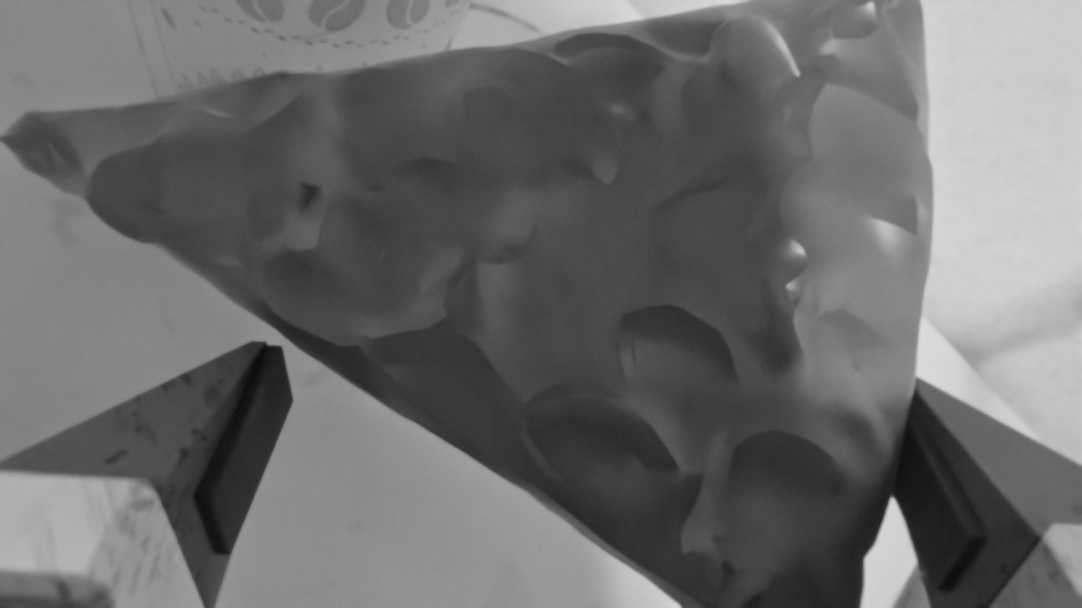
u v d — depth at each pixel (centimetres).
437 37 16.5
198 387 8.3
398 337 7.5
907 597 24.2
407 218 7.8
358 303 7.6
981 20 23.7
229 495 7.8
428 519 20.3
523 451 7.7
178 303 20.2
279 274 7.5
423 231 7.8
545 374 7.8
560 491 7.8
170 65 16.7
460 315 7.5
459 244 7.8
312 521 19.2
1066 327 27.5
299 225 7.6
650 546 7.7
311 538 19.1
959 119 25.9
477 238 7.8
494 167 7.9
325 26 14.2
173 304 20.1
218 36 14.8
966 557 7.7
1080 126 23.6
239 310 20.6
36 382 18.3
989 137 25.6
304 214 7.6
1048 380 29.2
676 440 7.8
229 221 7.6
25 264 19.2
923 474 8.4
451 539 20.3
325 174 7.7
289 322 7.6
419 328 7.5
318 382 20.6
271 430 9.1
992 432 8.3
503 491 21.3
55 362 18.6
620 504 7.7
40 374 18.4
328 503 19.5
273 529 18.9
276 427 9.2
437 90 8.0
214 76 16.1
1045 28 22.7
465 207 7.9
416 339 7.5
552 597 20.6
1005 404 29.5
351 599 18.9
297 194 7.7
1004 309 28.8
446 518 20.4
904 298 8.4
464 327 7.6
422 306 7.7
